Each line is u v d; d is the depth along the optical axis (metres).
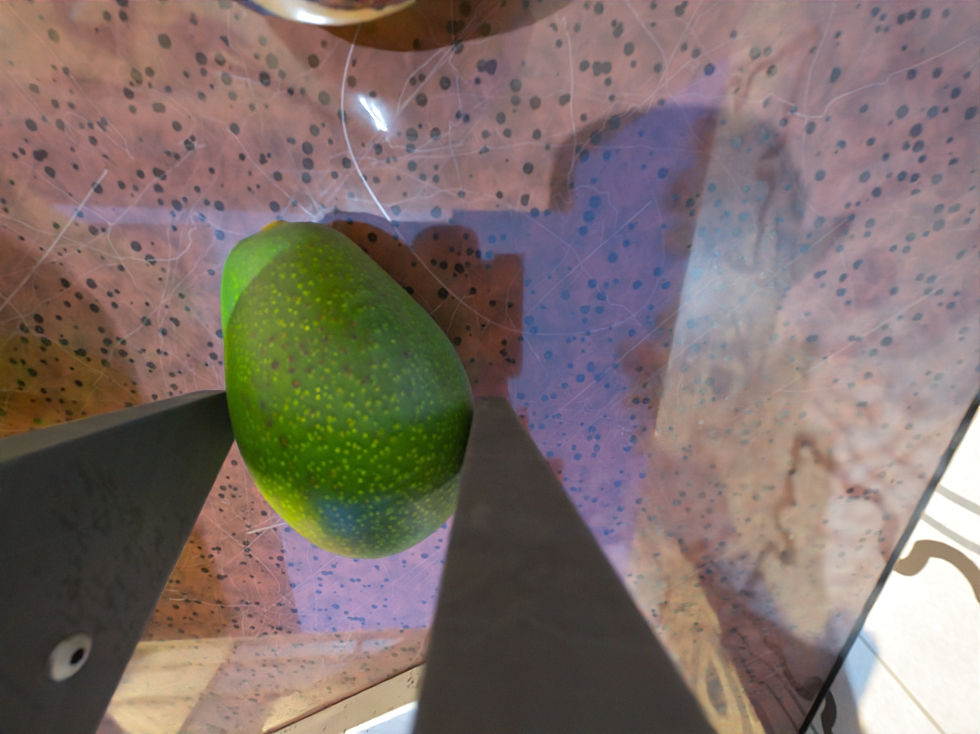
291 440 0.074
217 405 0.091
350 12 0.072
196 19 0.097
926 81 0.099
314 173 0.109
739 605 0.168
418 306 0.096
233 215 0.114
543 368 0.130
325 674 0.190
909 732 0.150
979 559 0.130
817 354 0.126
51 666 0.057
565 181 0.109
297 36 0.098
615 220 0.113
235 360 0.081
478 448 0.060
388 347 0.080
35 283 0.122
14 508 0.053
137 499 0.071
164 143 0.107
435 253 0.117
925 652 0.146
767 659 0.181
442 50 0.099
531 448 0.061
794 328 0.123
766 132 0.104
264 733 0.209
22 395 0.137
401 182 0.110
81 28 0.098
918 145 0.105
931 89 0.100
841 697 0.179
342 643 0.181
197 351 0.129
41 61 0.101
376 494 0.077
